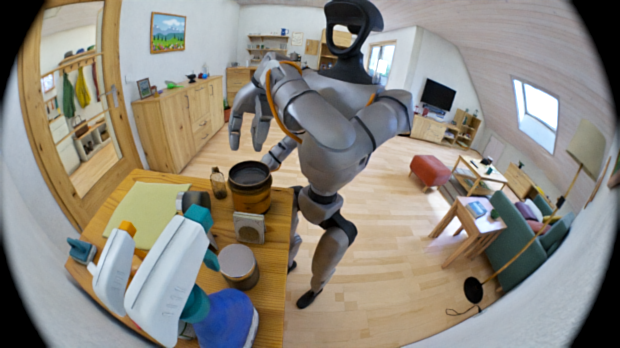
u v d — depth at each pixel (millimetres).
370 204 1694
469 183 2013
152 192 424
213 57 2458
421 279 1050
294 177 1898
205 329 104
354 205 1660
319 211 544
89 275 158
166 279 64
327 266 564
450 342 247
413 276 1076
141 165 1369
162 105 1166
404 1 1575
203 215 104
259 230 354
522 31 521
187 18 1423
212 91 1985
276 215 450
